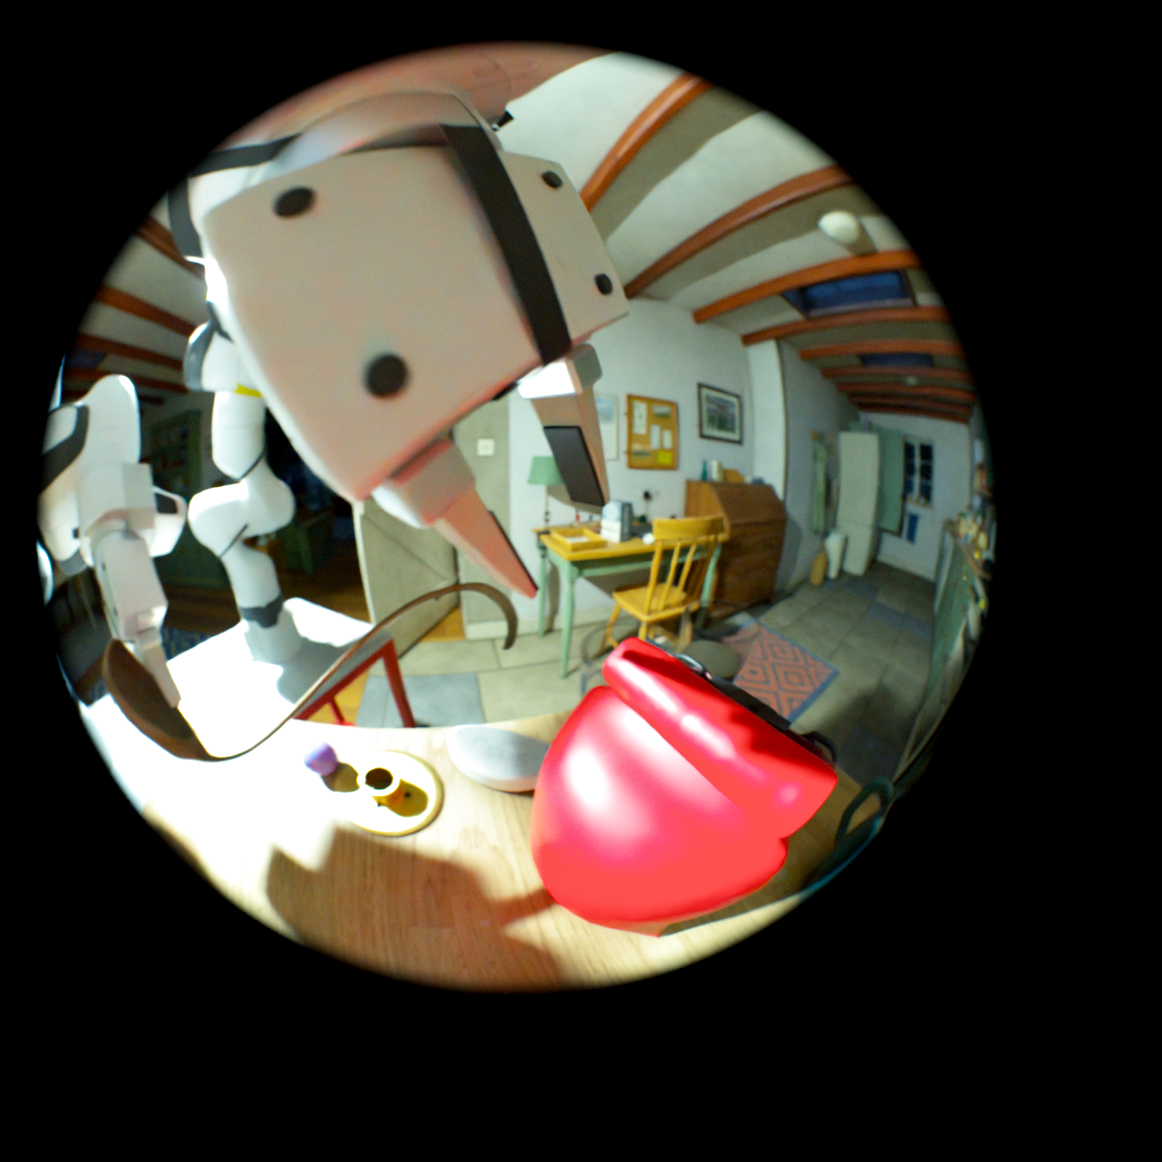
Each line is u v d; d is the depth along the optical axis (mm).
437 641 1861
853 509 2077
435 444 56
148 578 87
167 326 670
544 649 1789
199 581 2037
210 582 2084
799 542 2162
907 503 1645
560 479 1561
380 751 198
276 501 486
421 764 191
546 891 79
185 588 1934
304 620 670
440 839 121
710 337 1889
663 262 1197
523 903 69
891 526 1673
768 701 995
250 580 442
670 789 54
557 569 1947
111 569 53
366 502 1374
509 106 256
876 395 1670
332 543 3304
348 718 1092
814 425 1969
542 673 1557
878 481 1703
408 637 1751
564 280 51
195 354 196
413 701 1291
